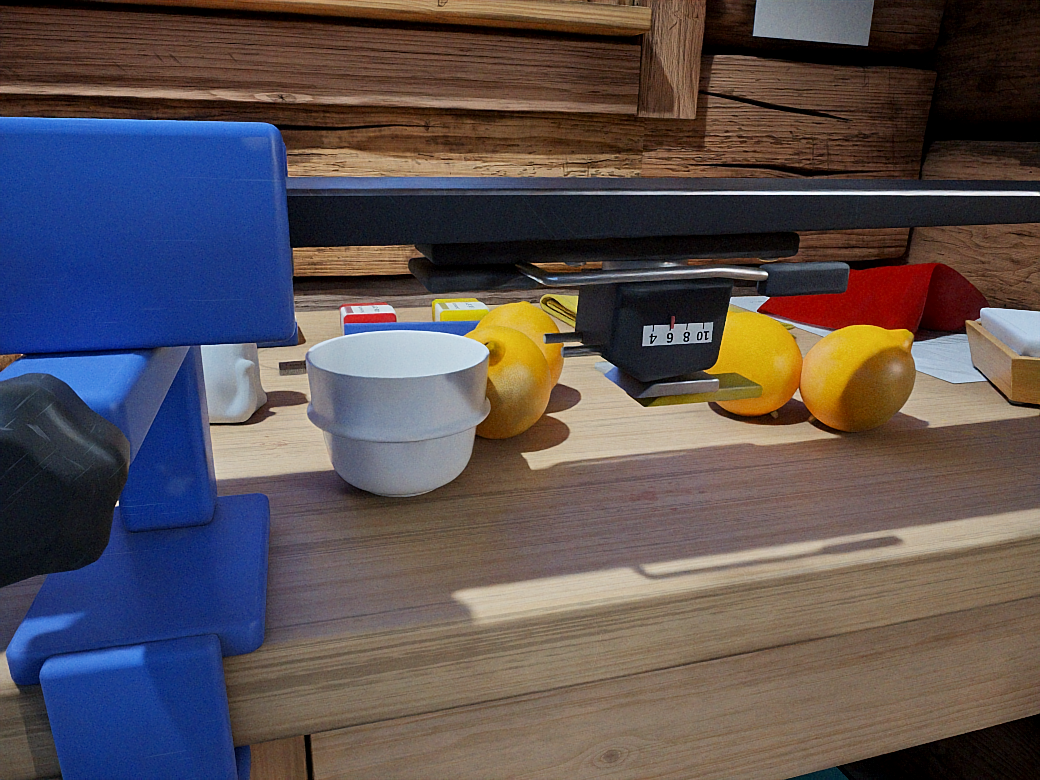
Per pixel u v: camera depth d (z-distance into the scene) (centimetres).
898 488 37.1
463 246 25.1
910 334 42.5
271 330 20.0
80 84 61.7
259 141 18.5
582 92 73.5
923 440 43.6
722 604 29.1
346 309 64.2
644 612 28.1
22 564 13.9
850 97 83.9
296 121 69.3
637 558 30.2
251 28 63.9
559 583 28.3
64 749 21.9
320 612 26.2
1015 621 43.6
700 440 42.8
